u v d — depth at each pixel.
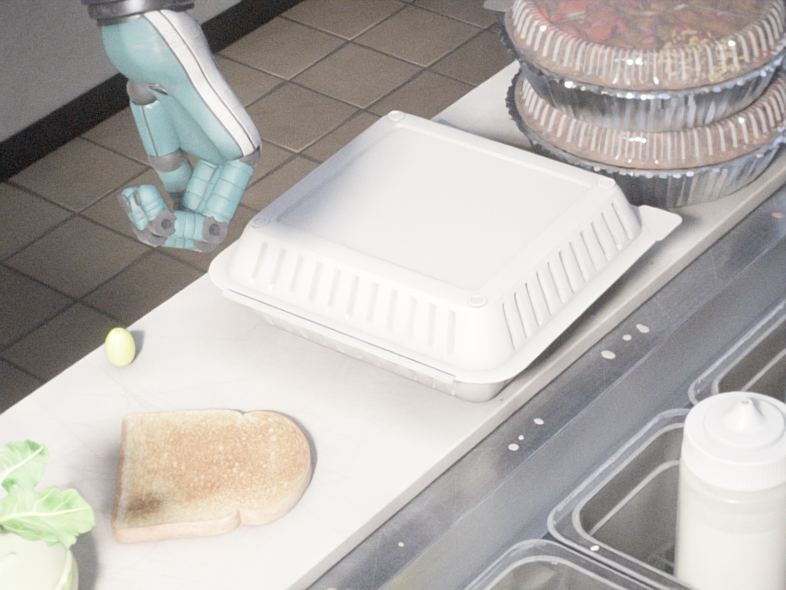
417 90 3.615
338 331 1.457
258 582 1.330
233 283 1.505
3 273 3.244
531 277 1.443
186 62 1.224
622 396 1.509
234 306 1.556
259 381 1.487
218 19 3.712
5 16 3.330
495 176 1.536
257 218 1.501
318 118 3.556
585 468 1.503
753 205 1.649
